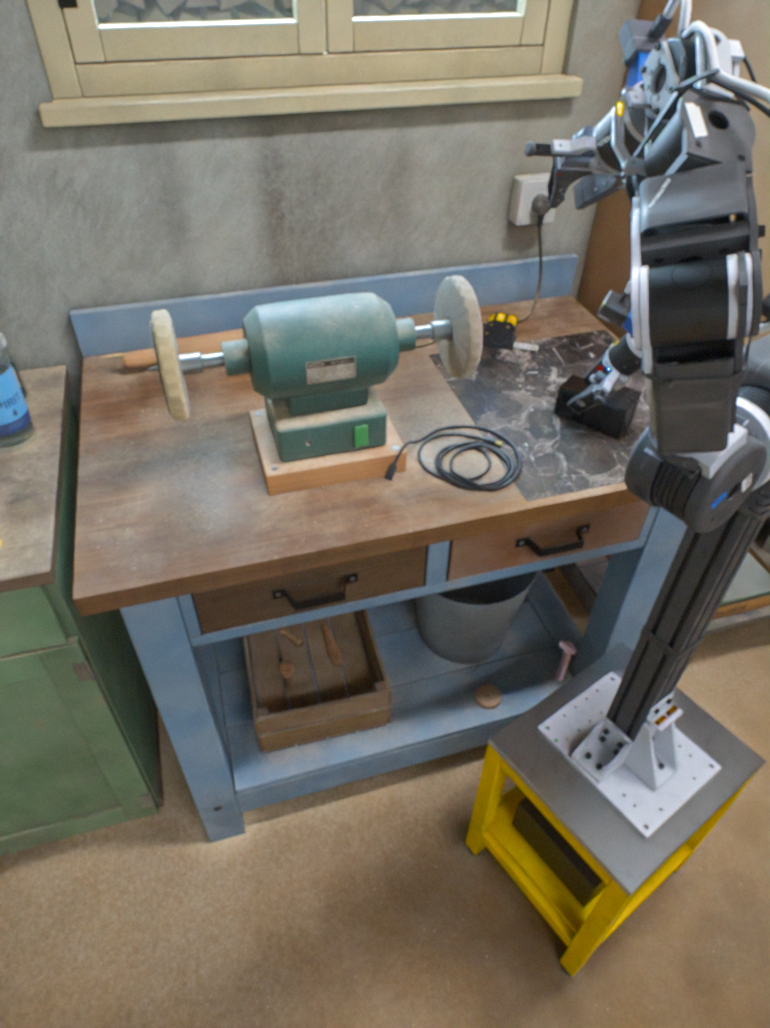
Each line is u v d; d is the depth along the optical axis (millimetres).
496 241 1456
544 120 1319
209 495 1047
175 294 1335
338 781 1530
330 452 1050
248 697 1591
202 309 1347
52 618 1042
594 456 1128
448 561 1143
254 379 959
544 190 1367
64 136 1116
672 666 991
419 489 1064
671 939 1414
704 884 1492
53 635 1066
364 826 1575
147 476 1079
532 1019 1311
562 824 1132
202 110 1121
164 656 1080
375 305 965
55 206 1177
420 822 1583
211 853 1527
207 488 1059
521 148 1341
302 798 1621
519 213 1384
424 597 1532
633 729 1123
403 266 1432
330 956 1384
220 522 1004
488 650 1635
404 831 1568
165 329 893
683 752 1198
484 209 1401
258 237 1309
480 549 1134
